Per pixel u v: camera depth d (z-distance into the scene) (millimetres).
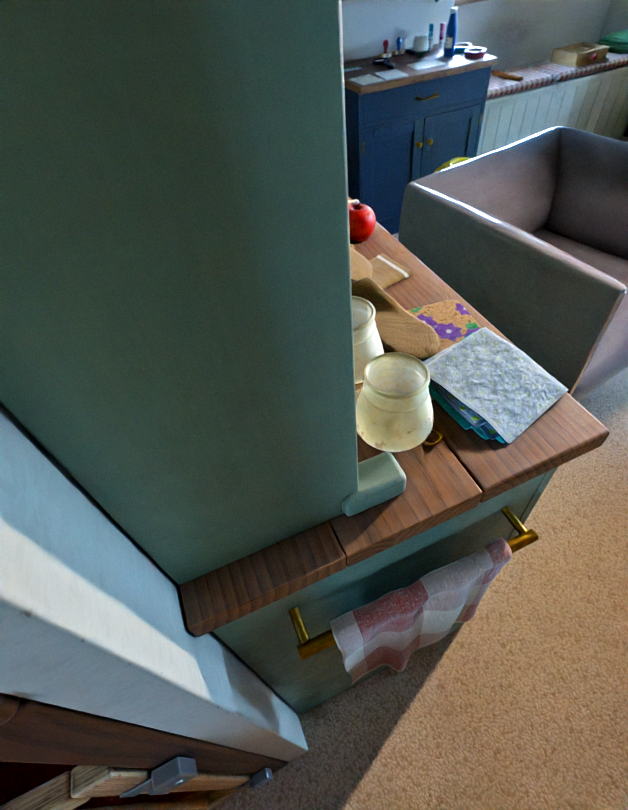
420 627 615
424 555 581
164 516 324
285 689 793
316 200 205
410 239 1371
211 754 533
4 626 179
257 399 280
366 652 578
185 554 372
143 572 333
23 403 215
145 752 397
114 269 189
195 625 384
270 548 426
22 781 848
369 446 497
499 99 2543
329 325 262
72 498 257
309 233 215
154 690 305
